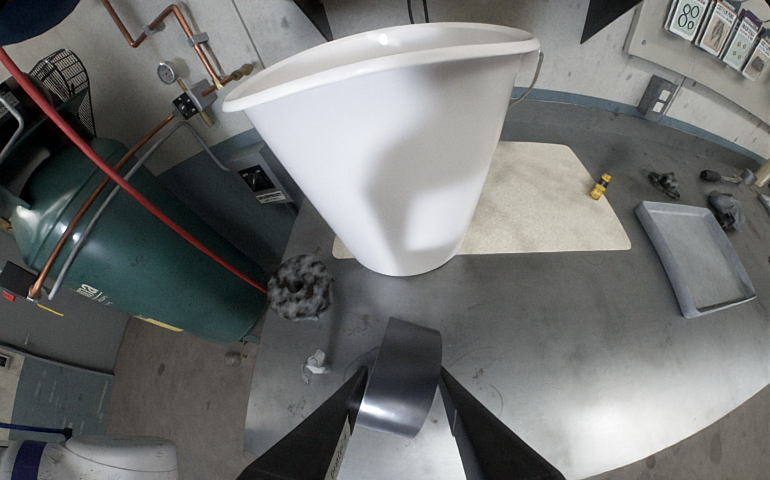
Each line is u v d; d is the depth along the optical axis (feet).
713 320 0.475
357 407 0.406
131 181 1.257
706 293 0.545
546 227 0.999
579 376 0.641
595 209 0.990
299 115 0.323
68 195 0.693
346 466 0.646
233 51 1.112
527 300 0.852
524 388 0.682
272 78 0.593
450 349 0.823
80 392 2.732
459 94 0.305
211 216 3.094
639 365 0.568
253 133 1.843
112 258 1.150
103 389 3.563
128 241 1.268
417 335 0.573
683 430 0.336
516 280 0.908
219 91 1.397
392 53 0.732
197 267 2.065
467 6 0.879
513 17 0.872
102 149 0.935
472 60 0.255
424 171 0.450
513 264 0.949
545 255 0.935
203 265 2.151
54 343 2.384
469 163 0.479
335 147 0.384
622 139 1.303
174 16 0.709
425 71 0.258
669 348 0.539
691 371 0.438
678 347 0.520
